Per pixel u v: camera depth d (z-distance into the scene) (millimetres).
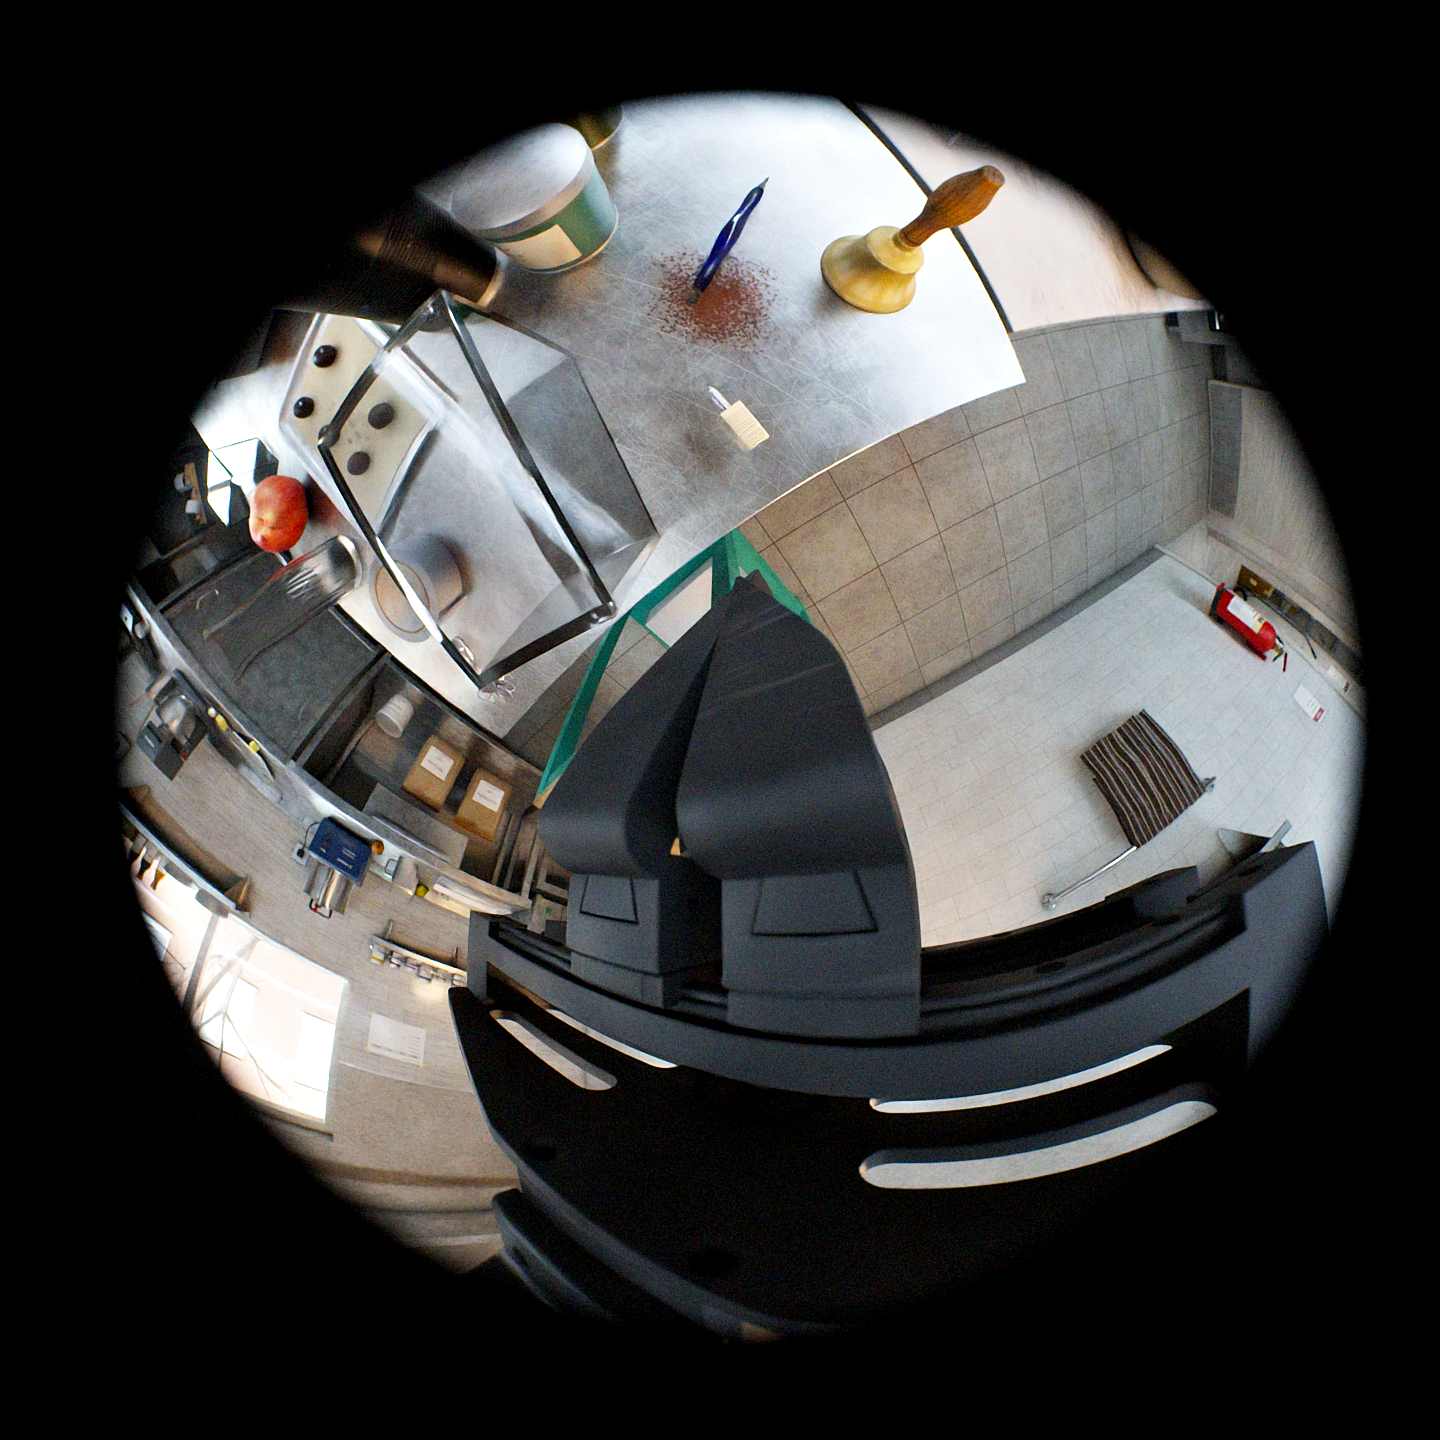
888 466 888
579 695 706
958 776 1242
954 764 1282
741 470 233
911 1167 363
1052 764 980
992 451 787
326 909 631
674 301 123
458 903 1300
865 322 135
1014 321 97
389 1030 567
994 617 1309
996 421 699
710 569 912
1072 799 858
